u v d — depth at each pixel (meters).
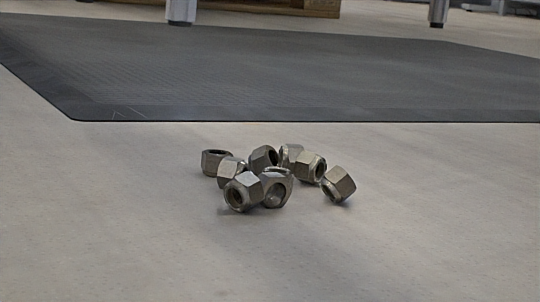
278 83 0.952
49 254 0.374
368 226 0.467
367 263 0.406
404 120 0.830
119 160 0.558
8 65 0.921
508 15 5.620
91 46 1.130
